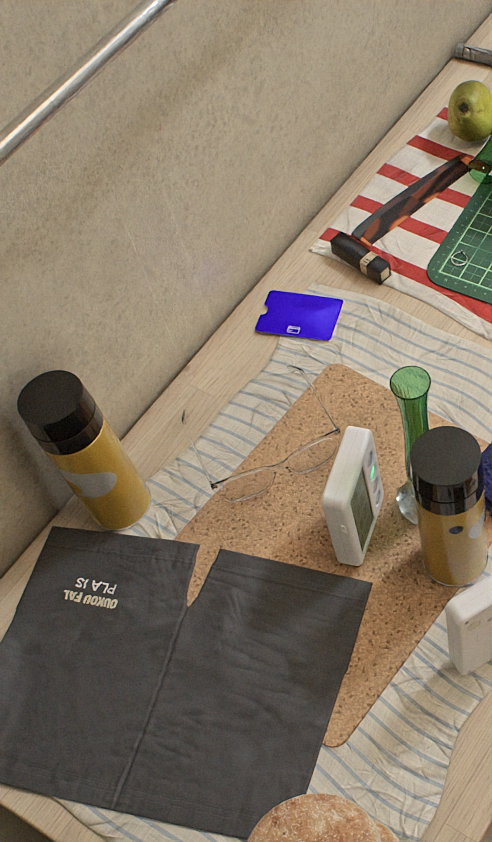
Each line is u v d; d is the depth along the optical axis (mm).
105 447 1061
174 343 1230
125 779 1020
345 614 1084
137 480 1131
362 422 1199
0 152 765
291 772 1014
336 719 1034
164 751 1031
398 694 1047
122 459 1095
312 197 1346
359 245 1302
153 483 1181
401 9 1339
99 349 1123
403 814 990
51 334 1053
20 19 870
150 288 1152
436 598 1090
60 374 1029
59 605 1113
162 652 1079
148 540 1143
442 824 985
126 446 1209
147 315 1167
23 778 1026
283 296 1296
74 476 1068
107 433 1062
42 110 782
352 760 1018
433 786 1001
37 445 1104
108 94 984
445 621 1082
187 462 1192
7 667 1076
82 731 1046
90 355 1115
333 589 1099
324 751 1024
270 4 1124
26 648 1091
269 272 1321
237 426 1211
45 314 1035
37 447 1106
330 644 1070
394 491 1154
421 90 1465
